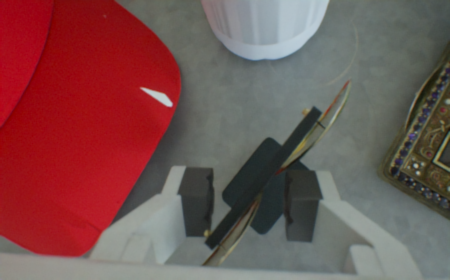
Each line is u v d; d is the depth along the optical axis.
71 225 0.151
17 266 0.058
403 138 0.140
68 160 0.142
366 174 0.154
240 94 0.171
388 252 0.067
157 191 0.171
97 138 0.144
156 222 0.082
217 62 0.176
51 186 0.145
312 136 0.104
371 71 0.161
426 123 0.136
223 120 0.170
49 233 0.155
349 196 0.154
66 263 0.059
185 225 0.095
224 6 0.121
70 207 0.147
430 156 0.134
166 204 0.085
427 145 0.136
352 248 0.068
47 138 0.141
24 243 0.169
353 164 0.156
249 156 0.165
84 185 0.144
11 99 0.137
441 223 0.145
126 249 0.070
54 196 0.146
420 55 0.158
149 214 0.081
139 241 0.072
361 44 0.164
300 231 0.092
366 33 0.164
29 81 0.142
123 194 0.147
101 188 0.145
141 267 0.058
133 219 0.079
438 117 0.136
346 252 0.079
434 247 0.144
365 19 0.165
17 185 0.146
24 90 0.140
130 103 0.150
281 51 0.152
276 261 0.155
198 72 0.177
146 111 0.152
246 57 0.162
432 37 0.158
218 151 0.168
